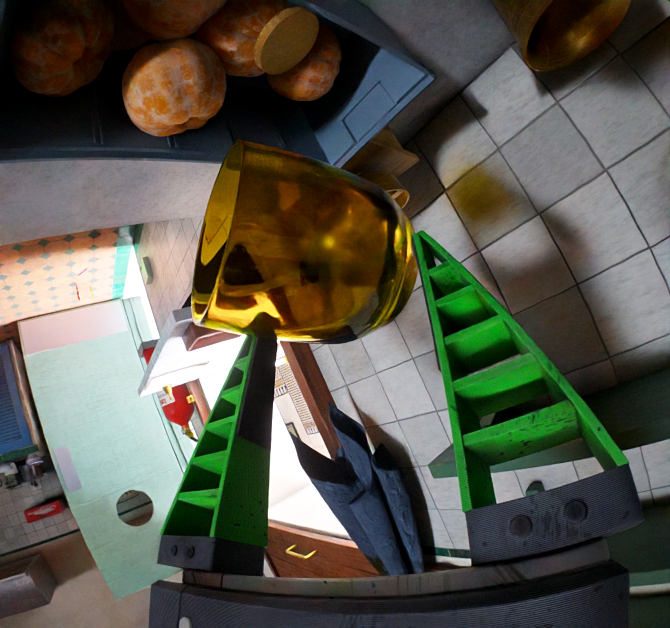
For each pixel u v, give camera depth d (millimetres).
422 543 689
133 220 423
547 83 355
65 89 163
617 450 56
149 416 2385
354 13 212
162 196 408
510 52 375
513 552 58
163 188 395
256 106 299
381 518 591
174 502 130
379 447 692
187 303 819
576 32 241
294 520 1191
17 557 2005
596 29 226
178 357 1012
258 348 168
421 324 590
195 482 139
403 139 516
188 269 1341
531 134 390
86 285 2192
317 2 172
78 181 314
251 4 179
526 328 455
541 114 373
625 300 349
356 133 307
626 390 337
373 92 286
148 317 2756
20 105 159
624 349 358
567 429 76
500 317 95
